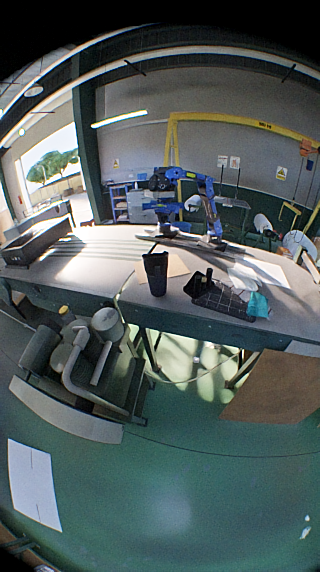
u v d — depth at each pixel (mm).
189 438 1062
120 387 714
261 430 1062
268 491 674
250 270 875
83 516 472
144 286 790
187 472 873
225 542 365
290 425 1048
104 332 574
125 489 742
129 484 777
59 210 2971
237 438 1041
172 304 714
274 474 774
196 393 1312
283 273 915
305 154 1258
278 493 636
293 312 698
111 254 1008
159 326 790
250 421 1107
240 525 482
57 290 821
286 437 982
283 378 751
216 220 866
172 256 968
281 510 499
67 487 640
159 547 350
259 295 742
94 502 605
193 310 694
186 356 1543
